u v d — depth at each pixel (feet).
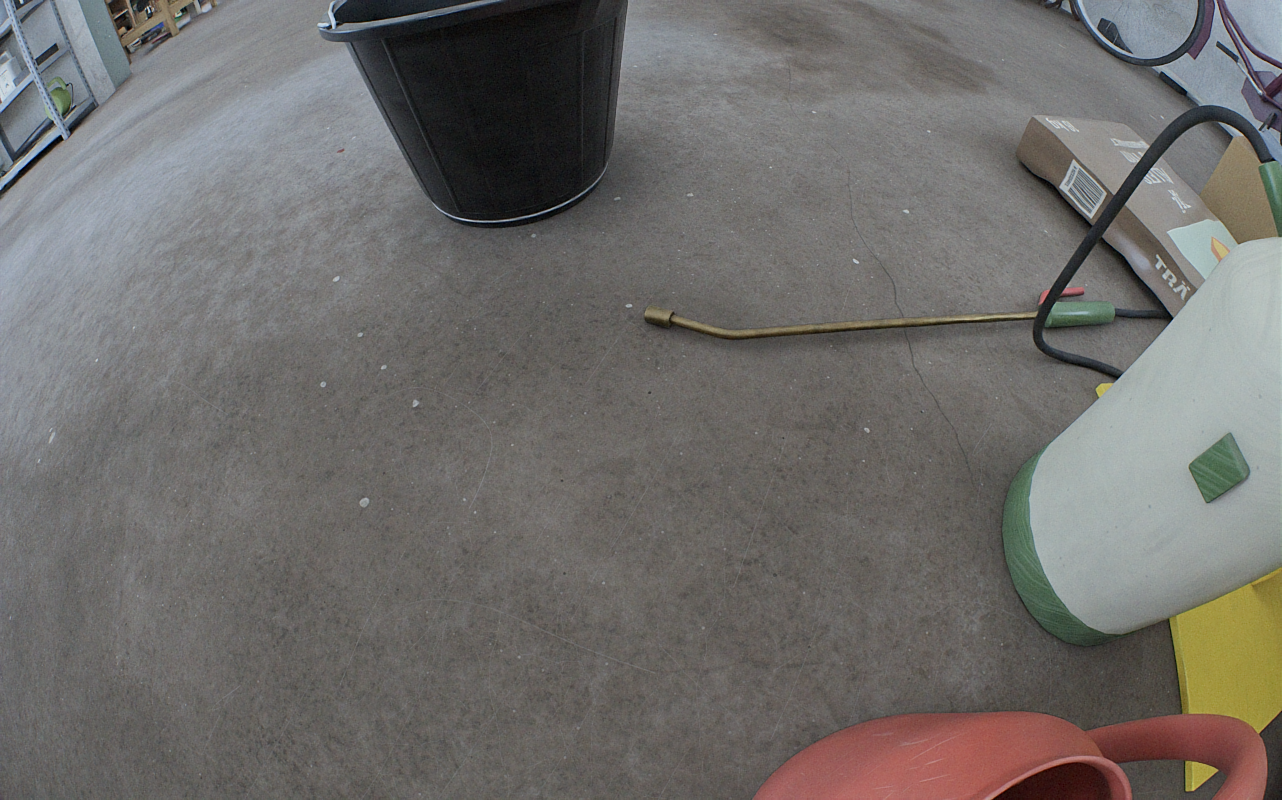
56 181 3.243
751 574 1.162
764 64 2.670
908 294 1.642
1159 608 0.705
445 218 1.882
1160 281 1.576
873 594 1.122
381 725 0.946
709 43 2.854
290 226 1.936
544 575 1.164
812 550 1.189
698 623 1.103
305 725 0.920
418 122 1.372
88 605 0.975
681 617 1.111
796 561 1.176
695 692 1.017
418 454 1.335
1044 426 1.354
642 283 1.662
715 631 1.092
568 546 1.204
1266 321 0.416
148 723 0.821
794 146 2.136
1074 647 0.987
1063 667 0.963
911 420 1.378
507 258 1.741
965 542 1.177
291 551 1.167
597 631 1.094
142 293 1.785
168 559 1.114
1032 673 0.969
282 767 0.848
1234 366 0.482
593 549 1.200
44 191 3.195
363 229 1.878
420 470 1.309
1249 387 0.448
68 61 4.034
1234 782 0.184
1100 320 1.531
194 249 1.926
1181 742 0.408
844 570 1.158
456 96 1.282
